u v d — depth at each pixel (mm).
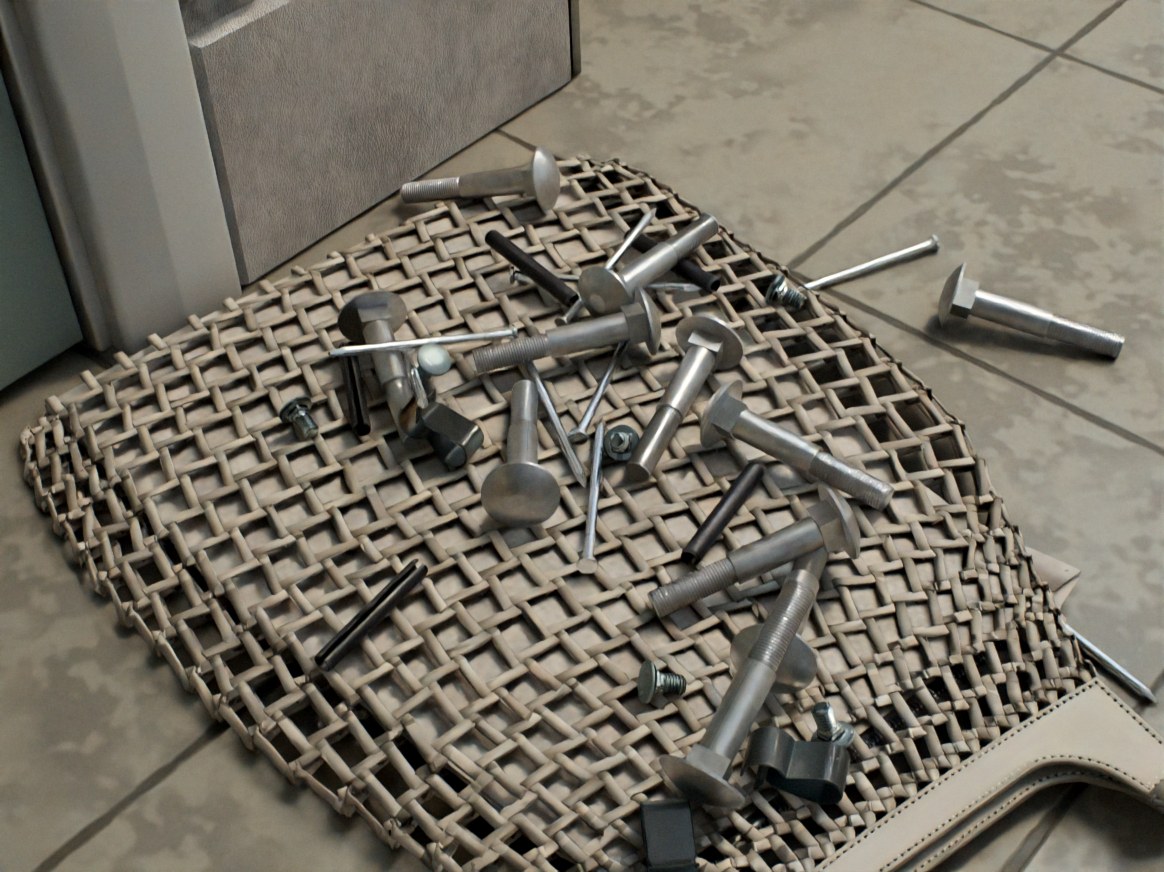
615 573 513
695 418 560
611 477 544
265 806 470
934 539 514
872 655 482
